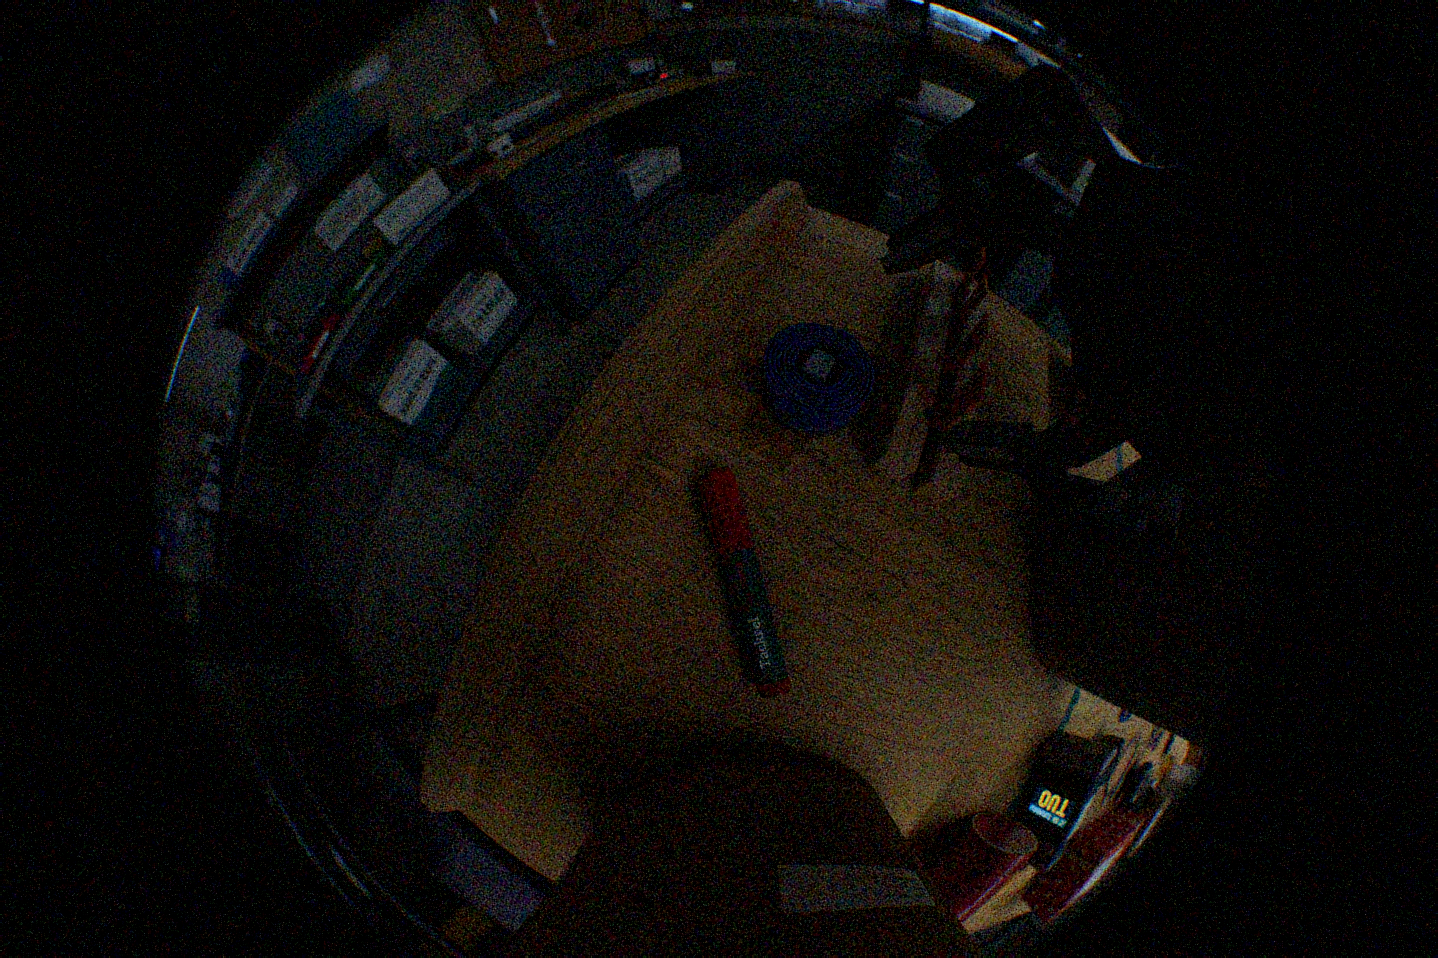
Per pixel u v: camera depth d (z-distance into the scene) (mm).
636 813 109
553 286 1104
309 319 438
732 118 1087
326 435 1507
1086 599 109
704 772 140
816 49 570
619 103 619
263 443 956
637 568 203
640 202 1344
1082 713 121
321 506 1312
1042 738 128
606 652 190
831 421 190
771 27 483
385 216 372
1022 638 162
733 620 190
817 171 1469
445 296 1046
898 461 177
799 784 123
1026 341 226
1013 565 178
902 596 184
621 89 780
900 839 80
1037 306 461
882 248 264
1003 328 231
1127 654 61
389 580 1107
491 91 431
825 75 738
